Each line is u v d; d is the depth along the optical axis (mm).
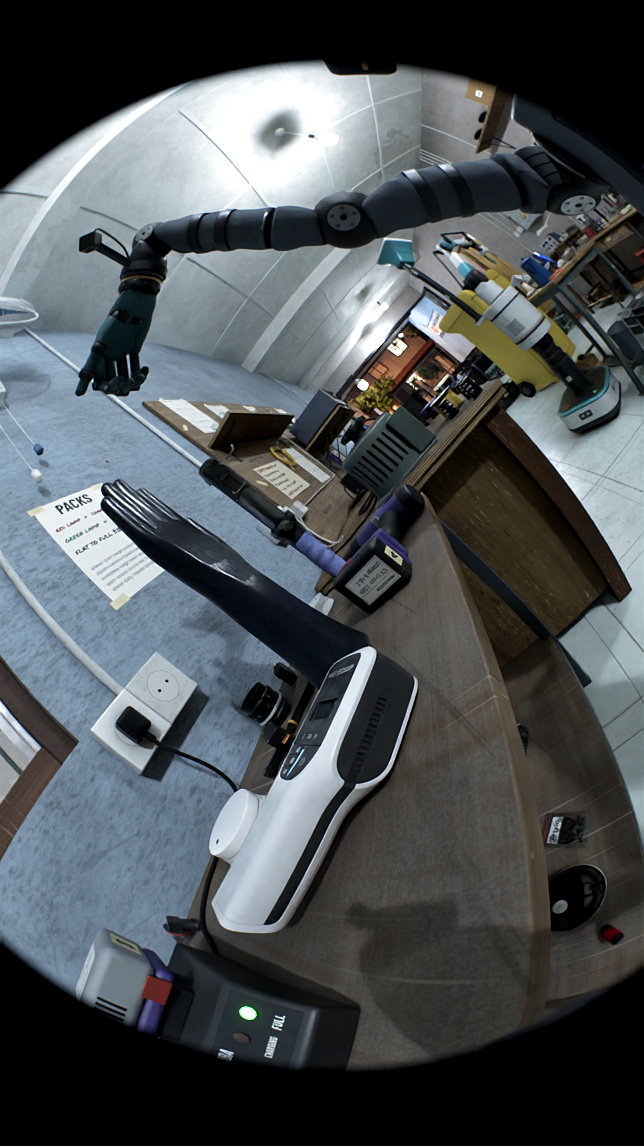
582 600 852
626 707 558
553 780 418
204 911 170
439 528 432
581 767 384
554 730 501
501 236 2311
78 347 1043
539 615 903
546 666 637
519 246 2280
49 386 692
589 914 121
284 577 886
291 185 1270
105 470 673
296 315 3307
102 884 152
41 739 249
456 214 165
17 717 238
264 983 51
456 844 101
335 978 57
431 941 60
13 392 533
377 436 779
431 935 63
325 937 90
